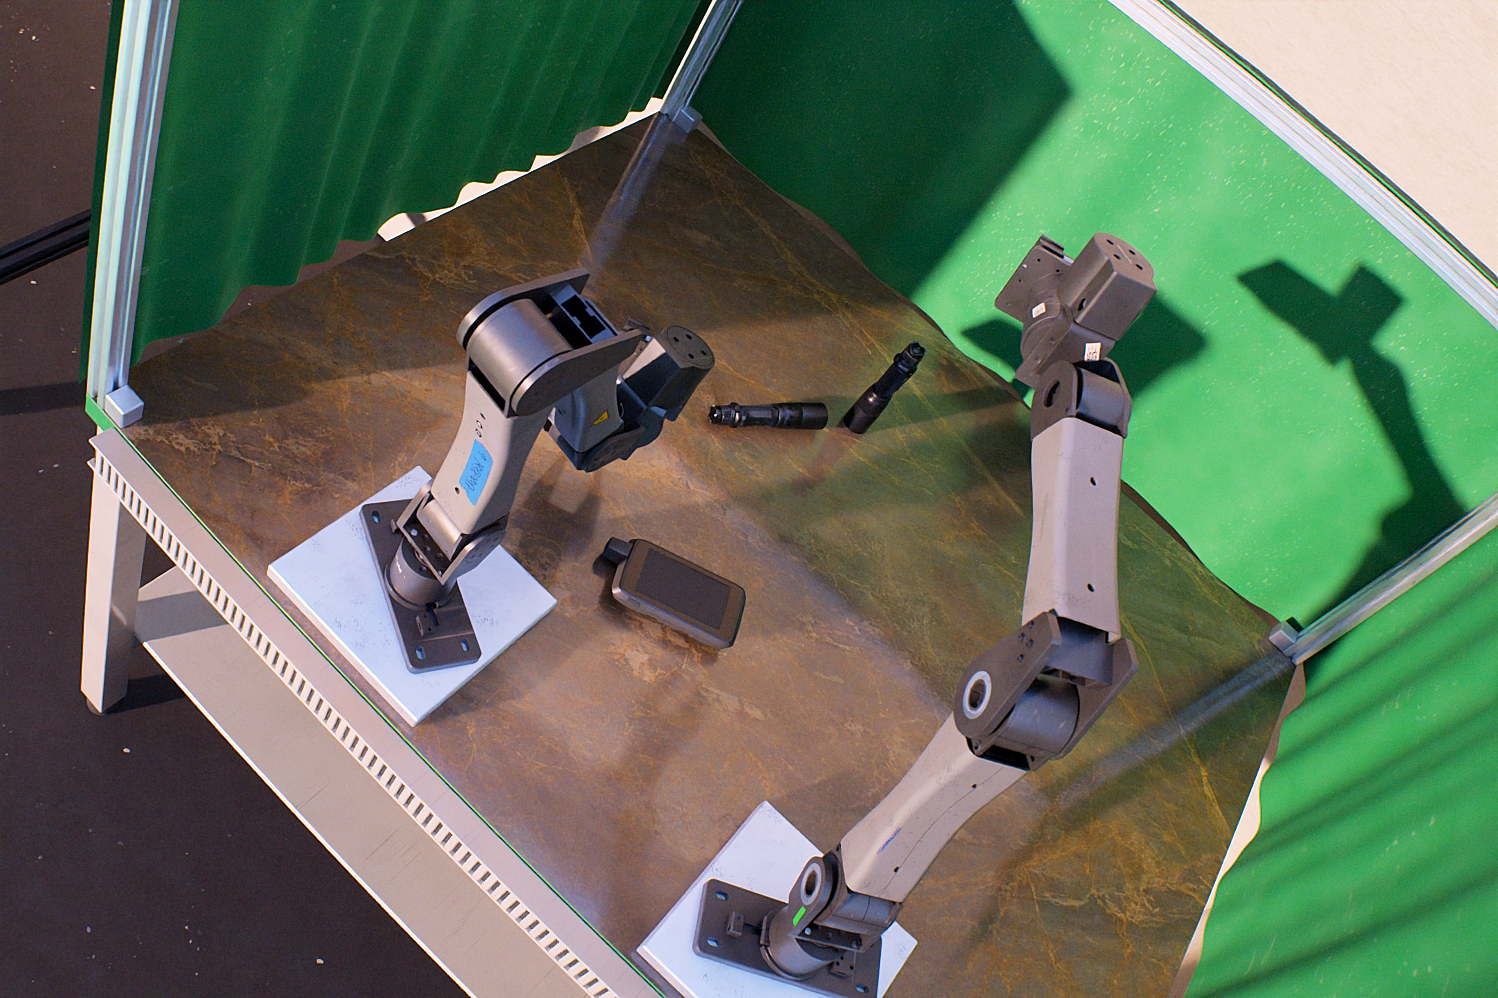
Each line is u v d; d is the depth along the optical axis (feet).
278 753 5.257
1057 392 3.227
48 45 8.680
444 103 4.737
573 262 5.351
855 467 5.176
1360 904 3.527
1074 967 3.989
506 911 3.611
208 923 5.417
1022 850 4.234
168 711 5.997
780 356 5.450
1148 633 5.186
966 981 3.823
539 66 5.018
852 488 5.090
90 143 8.221
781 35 5.839
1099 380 3.145
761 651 4.397
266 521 4.008
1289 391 5.066
